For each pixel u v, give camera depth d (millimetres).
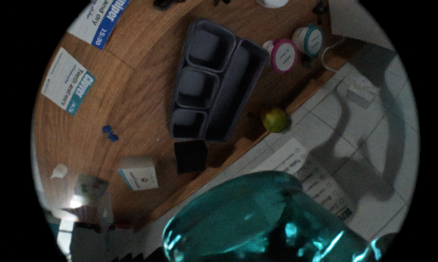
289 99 406
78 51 101
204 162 387
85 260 532
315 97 363
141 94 221
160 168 402
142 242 598
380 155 183
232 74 241
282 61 236
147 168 310
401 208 107
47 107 111
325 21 222
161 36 163
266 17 194
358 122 247
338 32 222
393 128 170
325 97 339
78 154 217
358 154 226
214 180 480
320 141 307
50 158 165
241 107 268
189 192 506
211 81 222
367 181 189
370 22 116
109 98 190
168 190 522
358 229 160
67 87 123
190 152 344
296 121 379
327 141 294
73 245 529
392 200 130
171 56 197
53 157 170
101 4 75
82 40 95
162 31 157
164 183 473
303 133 349
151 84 218
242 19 187
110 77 166
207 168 503
